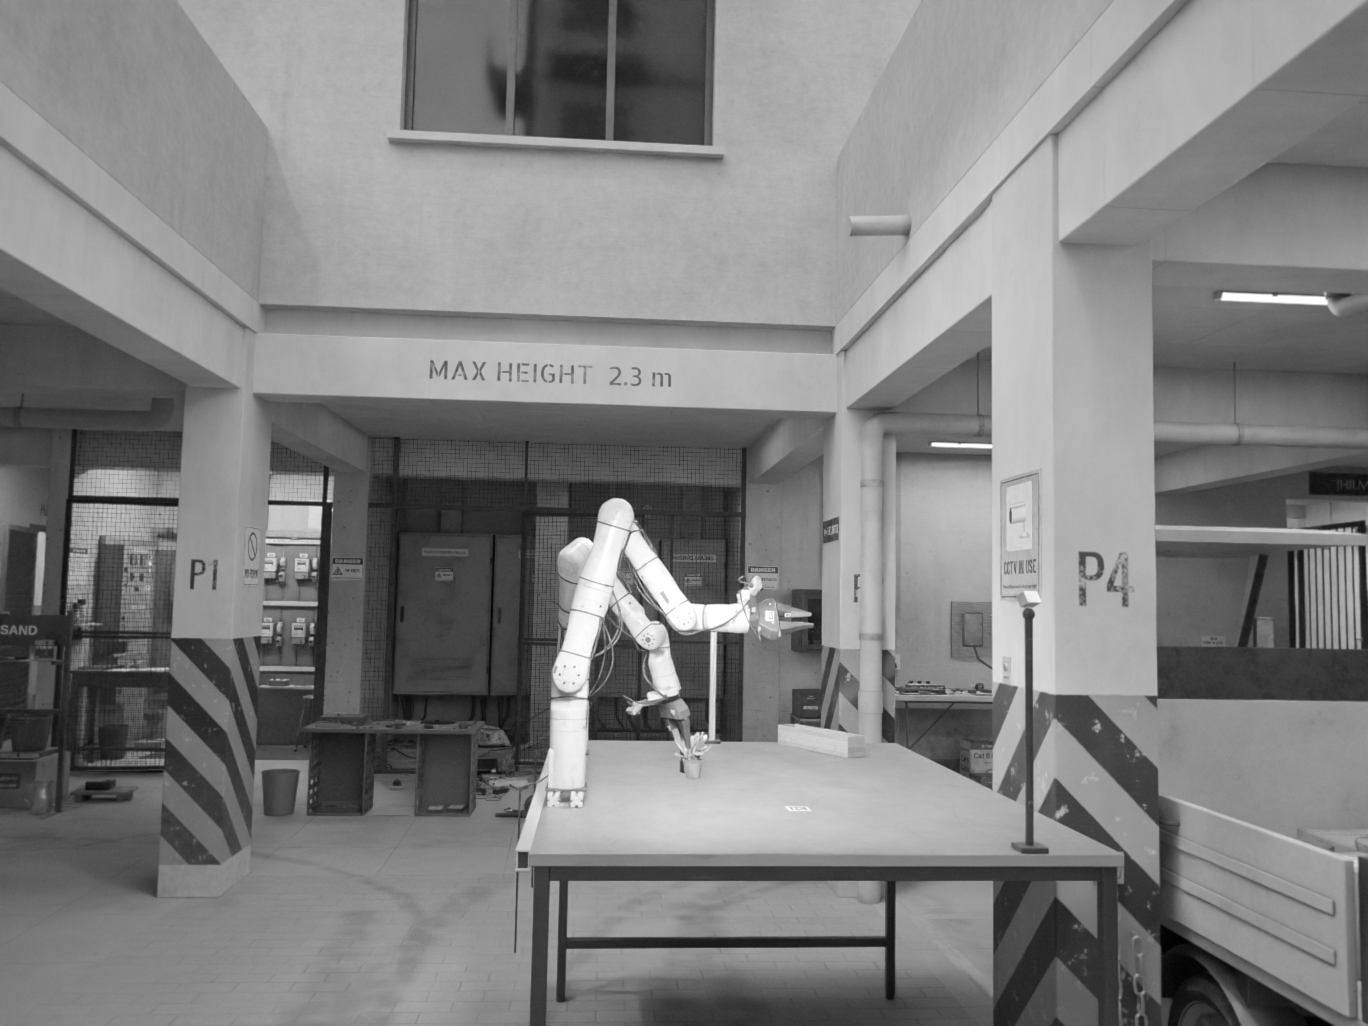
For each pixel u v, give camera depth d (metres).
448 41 8.269
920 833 2.442
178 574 5.124
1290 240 3.065
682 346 5.620
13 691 10.246
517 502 10.470
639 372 5.481
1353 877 2.216
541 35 8.154
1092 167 2.703
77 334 5.283
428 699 10.267
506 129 5.624
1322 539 3.759
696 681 10.041
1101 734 2.805
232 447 5.187
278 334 5.358
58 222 3.459
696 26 7.982
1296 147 2.976
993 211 3.340
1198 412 5.694
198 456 5.171
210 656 5.107
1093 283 2.895
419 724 7.196
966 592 9.059
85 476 8.829
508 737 10.298
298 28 5.479
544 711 9.432
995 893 3.179
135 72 3.918
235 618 5.164
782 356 5.544
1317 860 2.297
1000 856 2.248
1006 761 3.119
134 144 3.925
